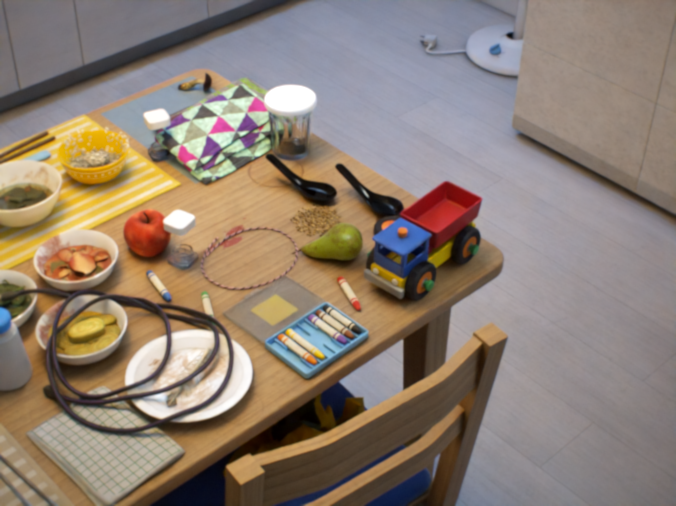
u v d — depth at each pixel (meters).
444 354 1.765
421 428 1.336
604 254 2.804
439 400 1.328
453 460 1.538
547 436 2.310
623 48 2.778
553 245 2.832
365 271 1.544
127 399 1.359
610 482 2.212
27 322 1.502
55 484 1.279
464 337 2.552
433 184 3.045
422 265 1.517
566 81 2.977
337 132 3.254
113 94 3.418
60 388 1.403
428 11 3.903
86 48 3.336
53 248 1.600
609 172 2.998
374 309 1.531
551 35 2.946
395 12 3.894
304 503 1.612
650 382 2.440
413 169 3.103
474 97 3.426
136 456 1.306
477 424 1.491
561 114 3.045
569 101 3.001
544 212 2.946
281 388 1.408
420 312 1.527
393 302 1.544
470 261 1.619
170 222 1.554
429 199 1.597
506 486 2.202
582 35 2.863
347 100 3.402
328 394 1.790
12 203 1.680
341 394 1.793
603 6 2.768
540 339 2.549
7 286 1.534
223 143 1.797
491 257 1.627
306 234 1.666
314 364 1.431
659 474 2.229
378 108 3.366
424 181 3.056
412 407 1.295
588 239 2.854
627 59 2.784
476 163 3.131
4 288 1.532
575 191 3.026
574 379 2.445
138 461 1.300
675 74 2.689
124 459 1.303
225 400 1.369
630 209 2.962
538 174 3.090
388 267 1.522
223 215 1.703
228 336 1.447
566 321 2.599
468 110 3.363
